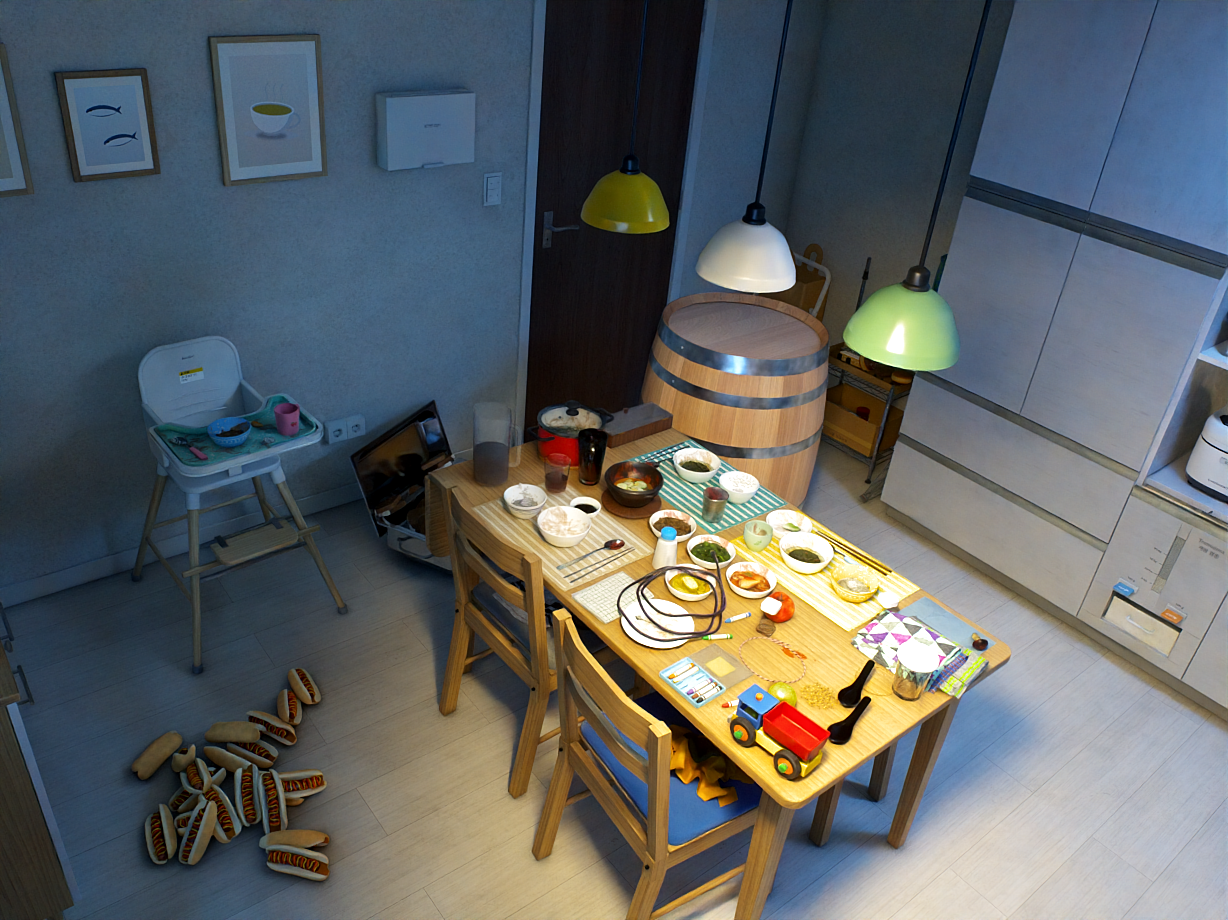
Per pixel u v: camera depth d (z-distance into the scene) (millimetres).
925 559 3849
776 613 2204
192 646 3078
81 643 3043
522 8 3342
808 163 4567
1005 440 3480
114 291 2923
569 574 2367
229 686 2944
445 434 3875
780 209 4687
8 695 1803
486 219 3654
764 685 2095
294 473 3637
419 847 2514
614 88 3746
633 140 2272
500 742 2849
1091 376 3162
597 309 4233
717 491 2632
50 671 2927
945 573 3777
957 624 2331
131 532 3325
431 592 3416
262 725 2728
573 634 2060
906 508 3920
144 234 2902
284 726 2740
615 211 2273
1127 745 3043
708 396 3152
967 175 3939
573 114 3683
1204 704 3217
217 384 3067
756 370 3090
